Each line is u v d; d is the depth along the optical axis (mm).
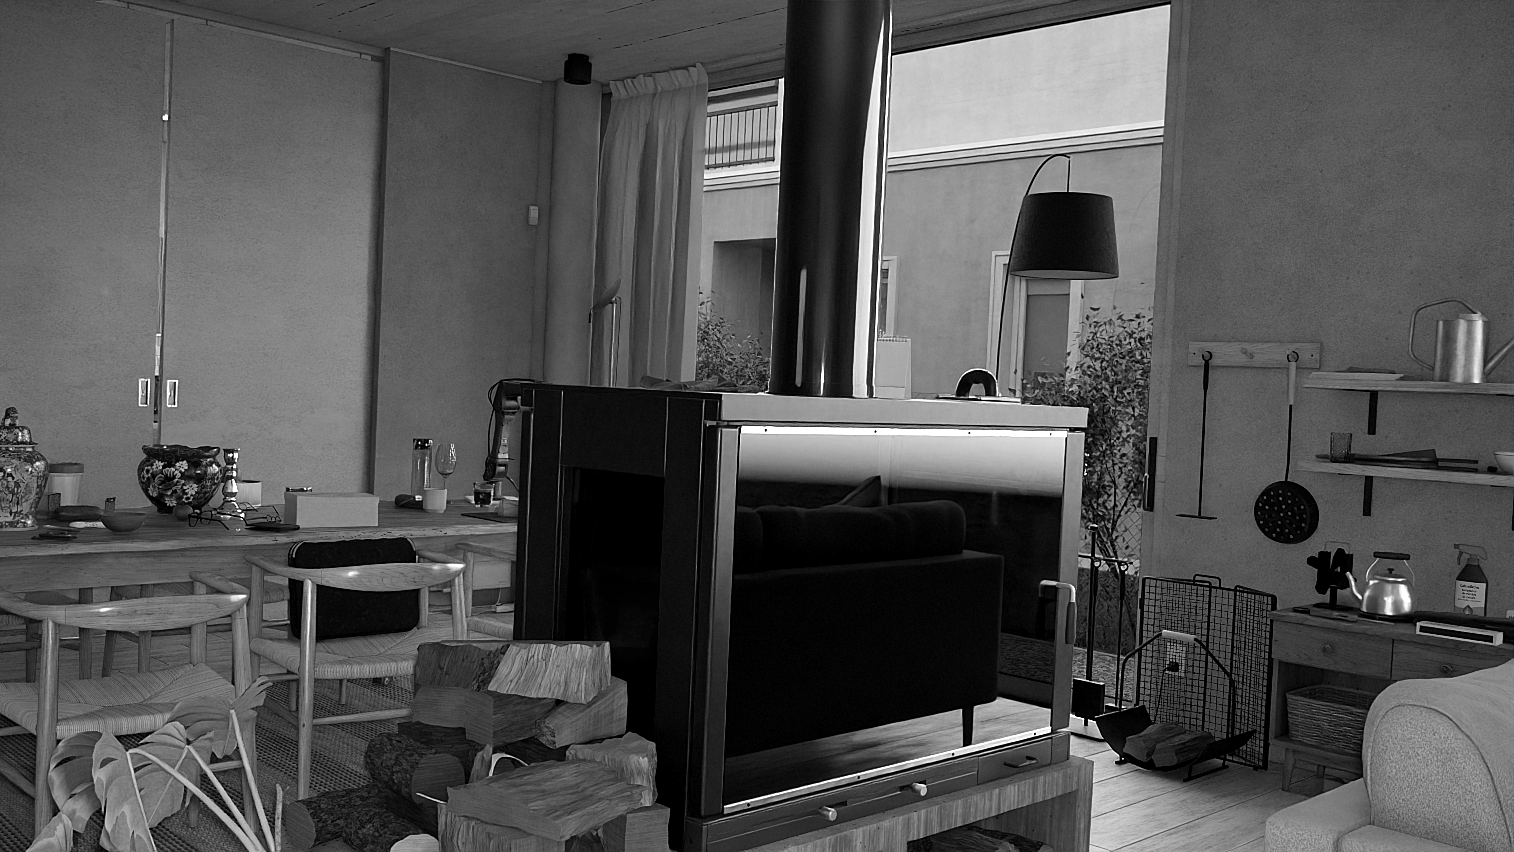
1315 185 4853
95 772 2171
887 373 3553
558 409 2922
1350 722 4401
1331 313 4807
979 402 3332
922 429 2965
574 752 2574
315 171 6770
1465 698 1909
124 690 3445
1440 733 1865
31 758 4274
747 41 6500
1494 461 4421
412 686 5477
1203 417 5116
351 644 4123
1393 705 1918
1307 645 4459
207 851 3533
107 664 4983
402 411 7095
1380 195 4690
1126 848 3911
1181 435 5215
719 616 2581
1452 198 4522
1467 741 1848
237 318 6540
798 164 3107
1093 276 5329
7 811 3769
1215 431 5116
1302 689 4644
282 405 6718
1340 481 4778
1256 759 4968
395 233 7012
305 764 3701
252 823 3342
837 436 2790
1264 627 4971
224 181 6461
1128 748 4787
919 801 3024
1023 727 3304
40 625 6009
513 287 7522
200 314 6417
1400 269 4639
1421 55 4598
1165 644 5254
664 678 2661
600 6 6013
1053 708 3377
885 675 2936
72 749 2281
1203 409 5116
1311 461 4617
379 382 6996
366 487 7054
